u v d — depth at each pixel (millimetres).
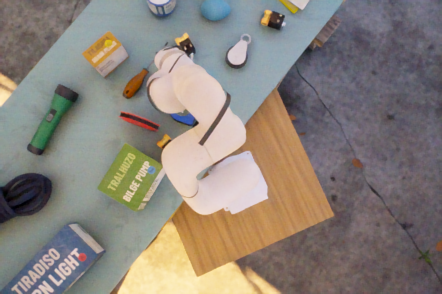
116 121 1350
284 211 1392
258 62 1374
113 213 1325
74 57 1366
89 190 1330
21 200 1262
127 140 1345
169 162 945
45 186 1281
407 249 2113
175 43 1375
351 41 2201
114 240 1318
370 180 2140
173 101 1033
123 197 1211
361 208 2127
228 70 1370
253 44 1379
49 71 1360
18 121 1345
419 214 2129
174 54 1168
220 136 942
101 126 1348
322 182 2135
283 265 2096
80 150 1340
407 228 2122
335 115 2166
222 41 1378
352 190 2134
